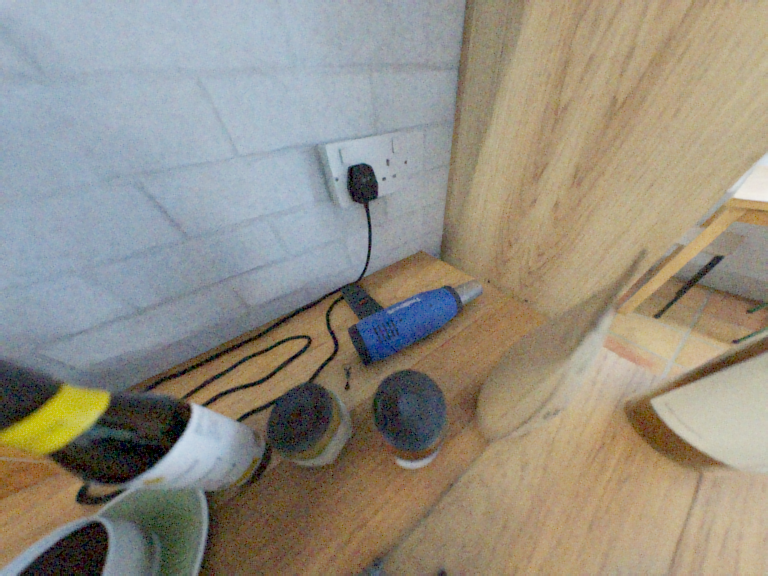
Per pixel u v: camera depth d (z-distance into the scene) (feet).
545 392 0.429
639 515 0.576
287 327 1.276
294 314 1.337
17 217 0.636
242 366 1.094
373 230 1.421
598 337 0.422
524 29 0.874
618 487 0.620
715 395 0.519
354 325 0.946
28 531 0.689
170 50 0.629
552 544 0.555
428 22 0.956
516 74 0.960
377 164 1.051
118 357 0.984
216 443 0.552
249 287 1.154
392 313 0.950
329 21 0.780
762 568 0.496
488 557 0.550
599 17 0.715
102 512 0.664
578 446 0.702
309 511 0.653
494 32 0.956
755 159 0.610
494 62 1.006
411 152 1.264
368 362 0.917
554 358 0.375
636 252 0.901
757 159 0.607
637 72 0.703
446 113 1.254
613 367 0.885
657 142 0.733
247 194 0.924
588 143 0.871
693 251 3.246
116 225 0.758
